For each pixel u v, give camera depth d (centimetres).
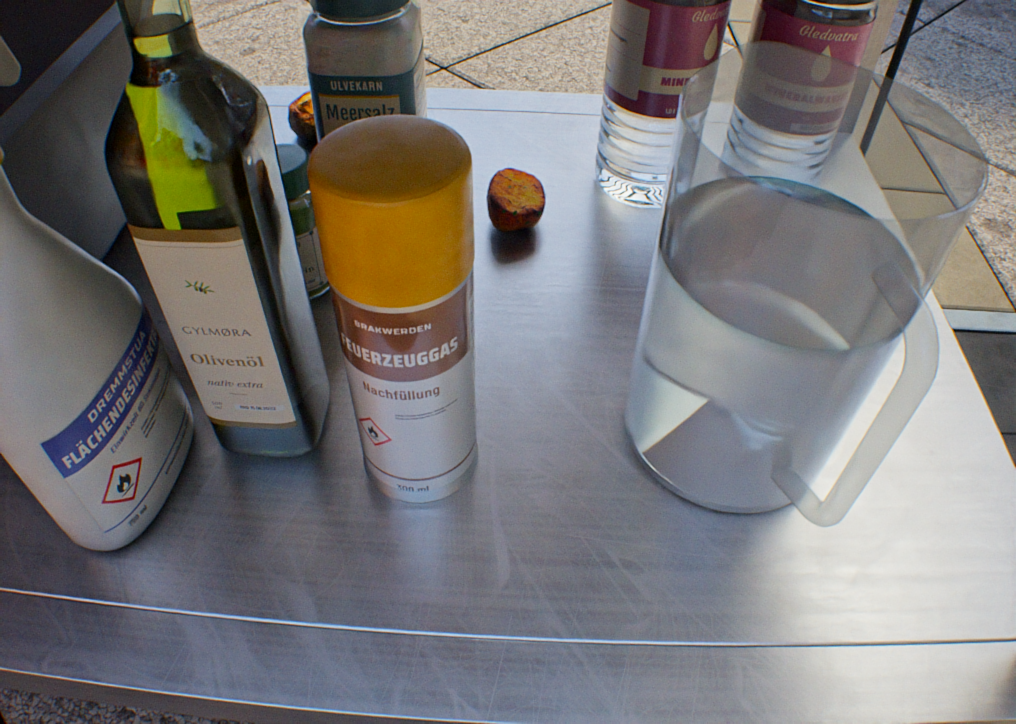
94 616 35.2
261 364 36.0
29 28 55.4
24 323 28.6
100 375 32.5
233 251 30.9
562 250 55.4
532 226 55.7
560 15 118.1
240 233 30.4
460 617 36.2
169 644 34.5
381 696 33.4
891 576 37.8
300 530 39.2
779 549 39.0
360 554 38.4
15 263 27.8
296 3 120.9
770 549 39.0
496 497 41.0
